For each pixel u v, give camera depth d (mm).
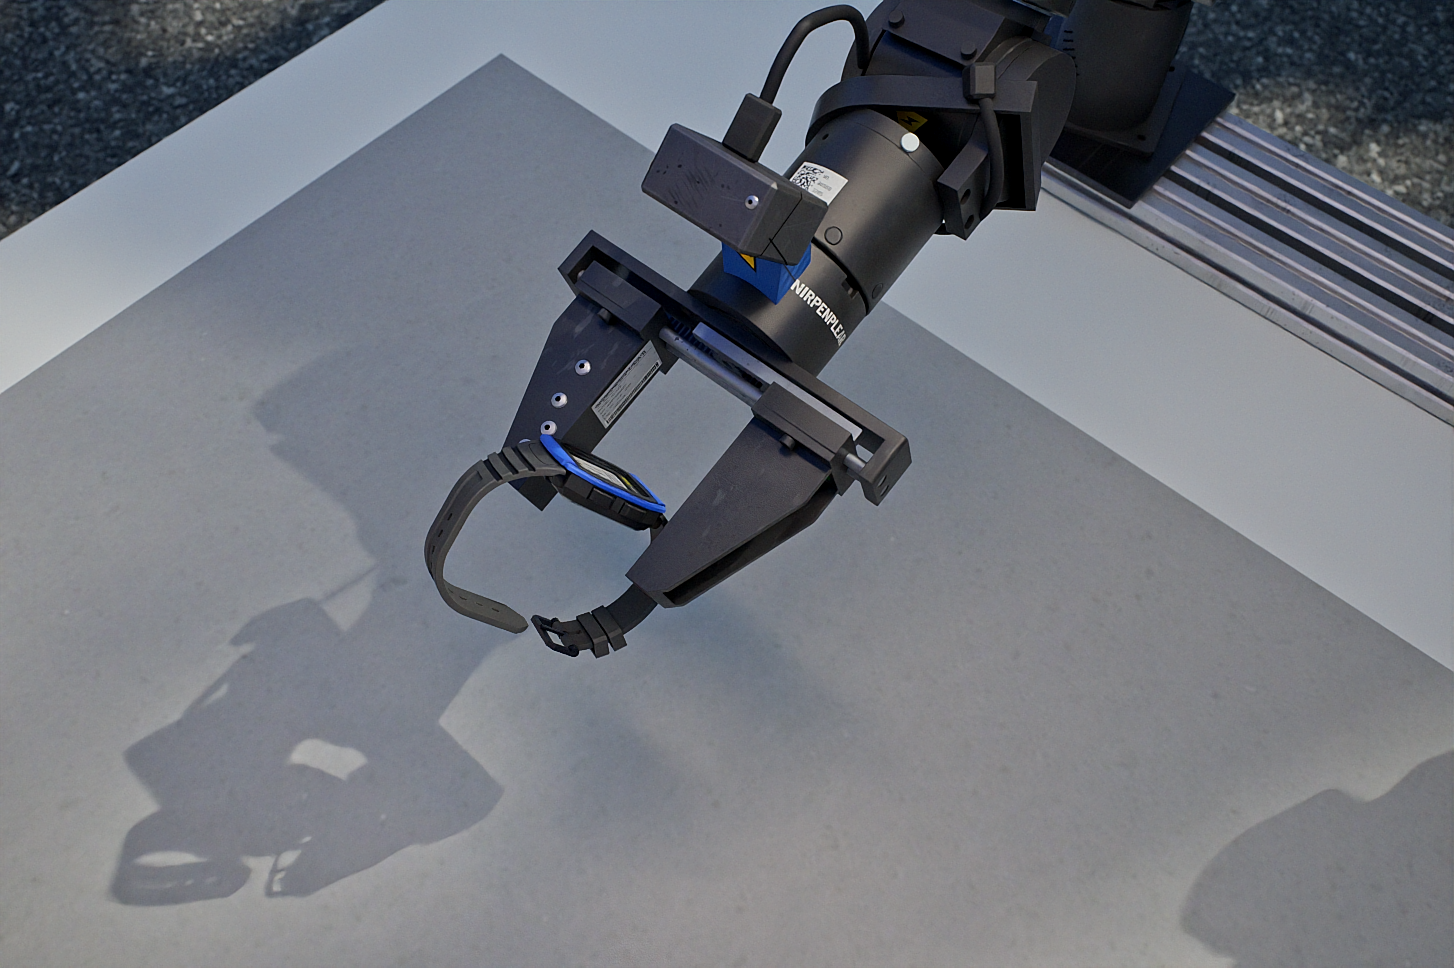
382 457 647
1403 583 621
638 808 552
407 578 610
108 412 659
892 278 438
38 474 638
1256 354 696
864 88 433
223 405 663
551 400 433
